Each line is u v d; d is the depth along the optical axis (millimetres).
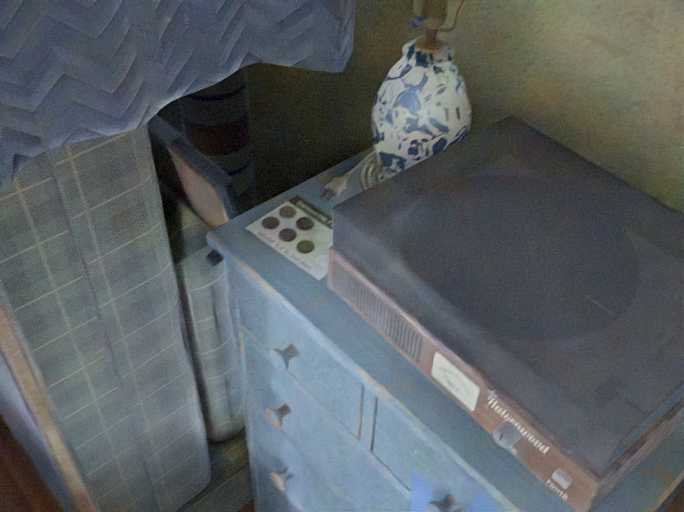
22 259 927
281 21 966
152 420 1307
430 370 864
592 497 729
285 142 1804
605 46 1026
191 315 1324
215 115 1637
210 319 1354
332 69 991
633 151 1070
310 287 997
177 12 880
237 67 997
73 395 1129
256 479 1548
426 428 847
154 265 1099
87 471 1258
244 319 1166
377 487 1072
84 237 976
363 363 909
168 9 869
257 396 1291
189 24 901
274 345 1120
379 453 1012
